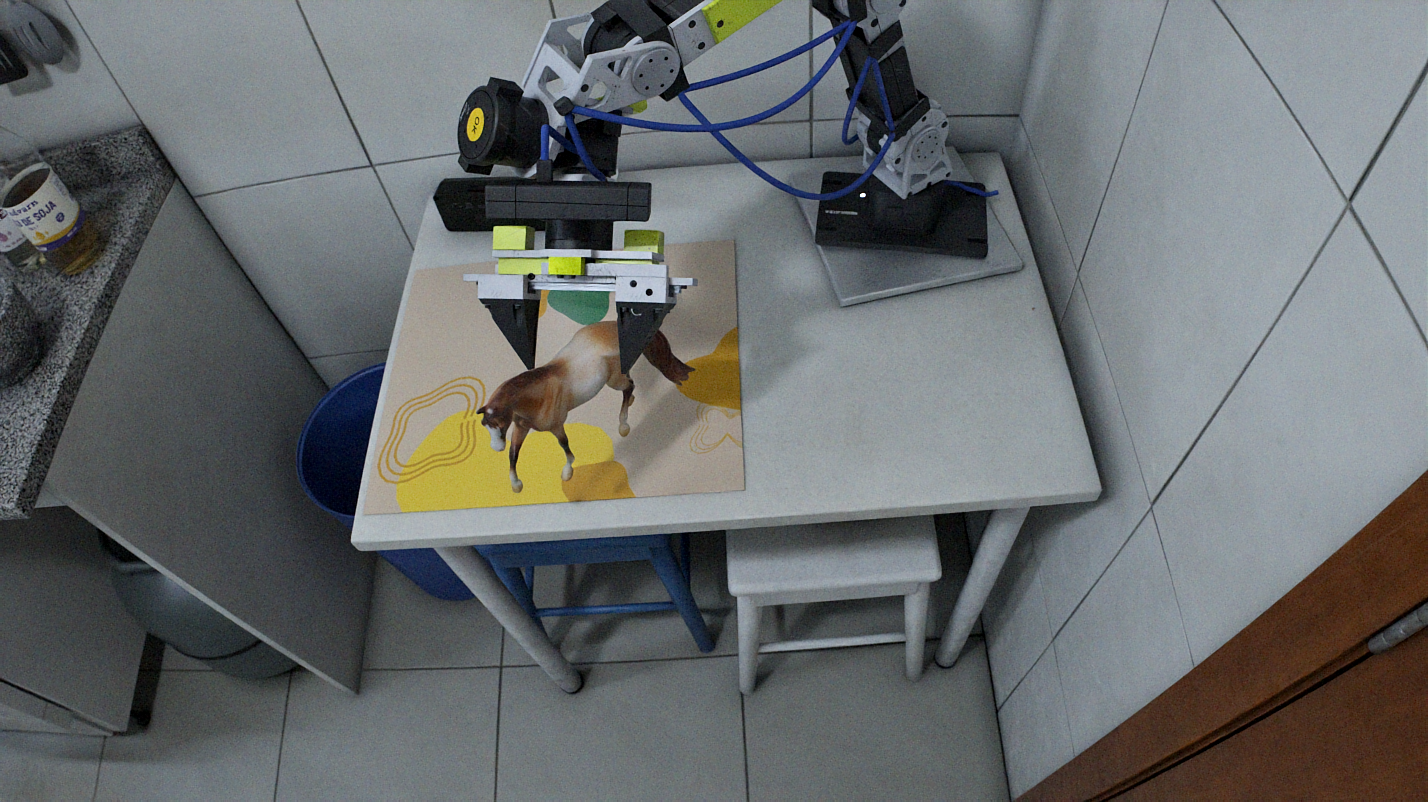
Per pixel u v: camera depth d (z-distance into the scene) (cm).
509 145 61.7
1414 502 41.8
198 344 109.8
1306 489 54.6
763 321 100.5
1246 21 54.7
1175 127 68.5
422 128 104.7
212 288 113.4
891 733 149.4
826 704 152.3
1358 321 47.4
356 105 99.8
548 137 60.8
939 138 92.7
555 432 73.5
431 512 87.9
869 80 83.8
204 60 89.5
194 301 108.8
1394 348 44.2
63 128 92.7
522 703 151.9
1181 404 73.5
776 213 109.7
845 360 97.6
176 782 140.9
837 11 73.1
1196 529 72.0
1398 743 44.7
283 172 107.0
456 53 95.8
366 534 86.5
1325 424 51.9
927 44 101.5
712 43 66.0
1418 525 41.6
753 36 99.0
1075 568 105.6
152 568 116.8
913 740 148.7
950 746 148.1
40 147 94.2
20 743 142.2
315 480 133.6
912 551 118.4
